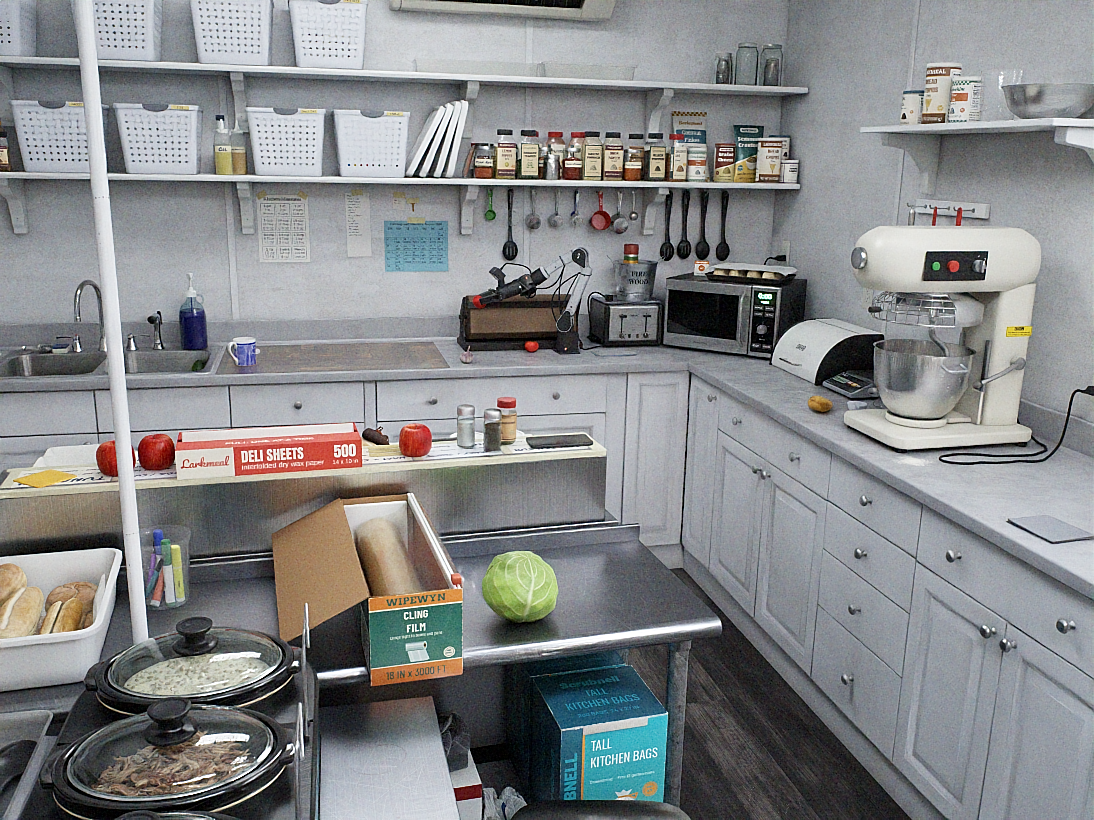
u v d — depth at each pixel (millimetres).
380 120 3806
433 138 3972
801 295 4180
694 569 4106
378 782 1429
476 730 2365
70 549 1991
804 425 3042
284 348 4065
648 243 4466
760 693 3249
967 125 2809
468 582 2077
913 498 2496
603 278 4457
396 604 1639
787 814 2647
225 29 3612
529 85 4088
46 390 3429
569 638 1848
